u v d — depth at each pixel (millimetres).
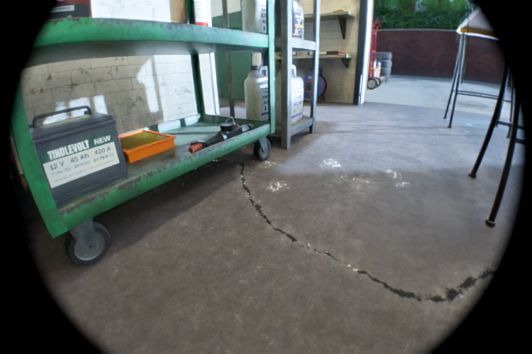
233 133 842
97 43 407
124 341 314
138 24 434
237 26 2521
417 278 418
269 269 466
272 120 945
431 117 1761
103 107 1227
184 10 1530
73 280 417
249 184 809
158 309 377
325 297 399
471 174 790
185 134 966
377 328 335
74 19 333
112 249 514
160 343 319
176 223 613
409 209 637
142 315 364
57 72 989
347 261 477
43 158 427
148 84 1435
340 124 1577
